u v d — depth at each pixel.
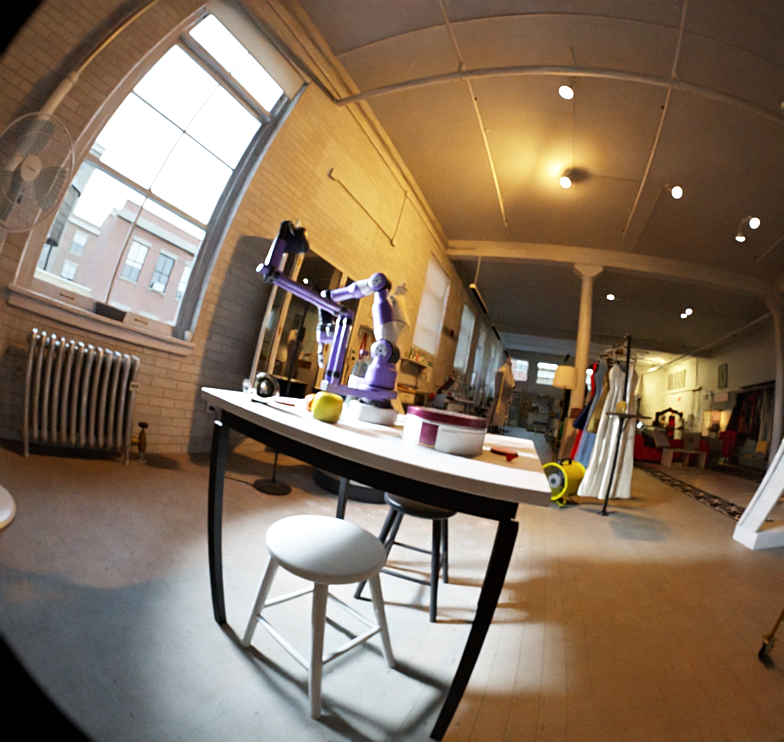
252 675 0.389
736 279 4.360
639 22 1.315
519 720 0.385
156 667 0.236
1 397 0.416
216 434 0.624
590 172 3.592
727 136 2.001
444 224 5.912
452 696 0.359
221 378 2.059
